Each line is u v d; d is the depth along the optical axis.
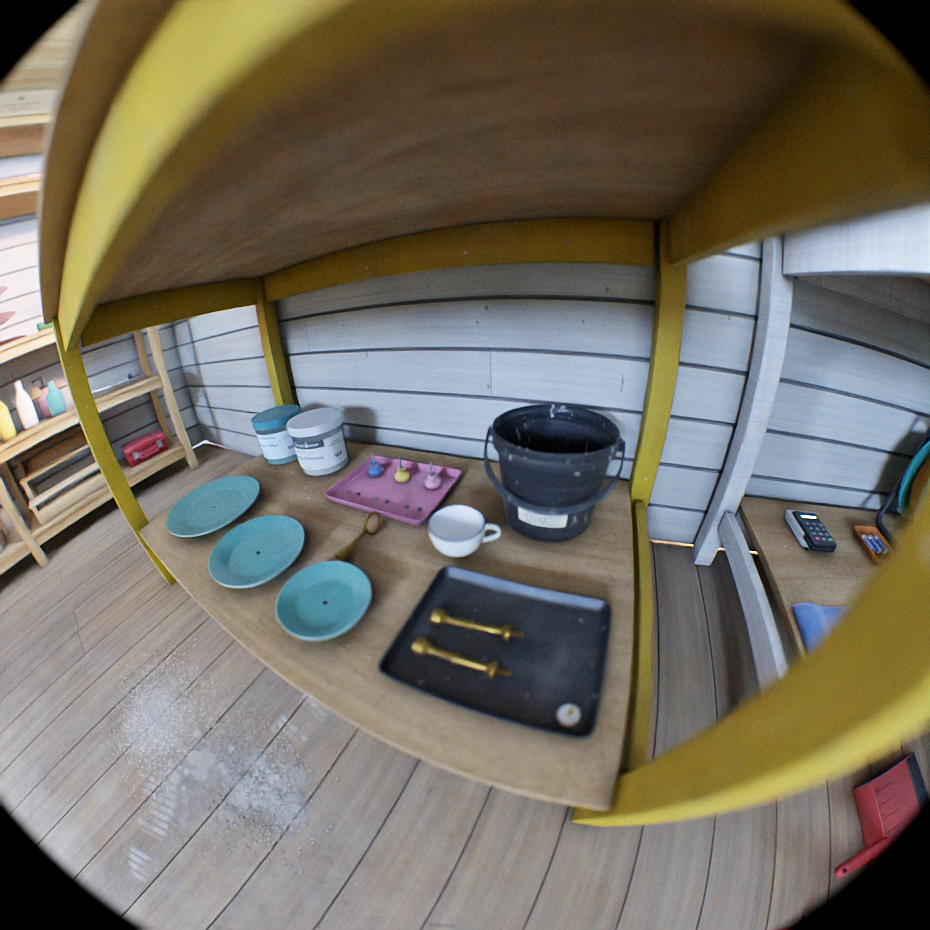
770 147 0.097
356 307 0.805
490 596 0.436
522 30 0.076
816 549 0.370
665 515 0.716
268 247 0.487
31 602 0.393
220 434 1.442
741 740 0.080
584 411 0.591
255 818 0.213
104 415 0.990
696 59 0.066
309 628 0.369
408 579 0.477
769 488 0.570
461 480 0.739
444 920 0.114
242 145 0.146
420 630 0.387
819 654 0.061
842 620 0.056
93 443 0.438
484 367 0.744
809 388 0.449
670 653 0.468
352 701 0.292
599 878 0.149
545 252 0.527
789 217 0.106
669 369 0.521
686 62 0.072
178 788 0.208
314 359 0.941
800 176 0.081
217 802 0.215
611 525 0.559
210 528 0.546
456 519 0.569
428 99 0.142
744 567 0.433
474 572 0.486
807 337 0.415
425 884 0.165
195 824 0.164
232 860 0.135
